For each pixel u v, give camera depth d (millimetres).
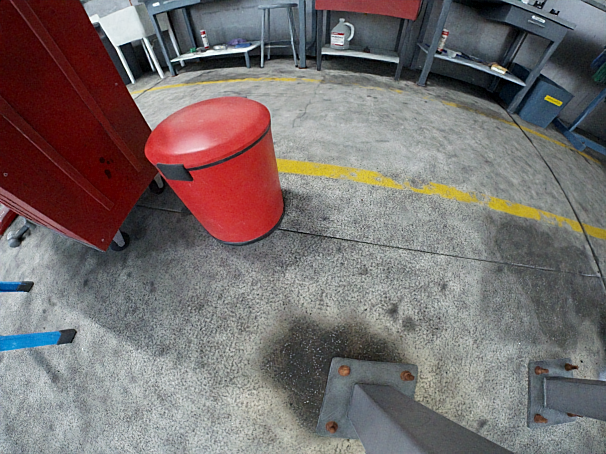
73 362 439
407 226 734
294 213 762
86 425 337
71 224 410
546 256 653
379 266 656
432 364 490
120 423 364
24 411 309
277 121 1088
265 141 441
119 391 418
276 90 1329
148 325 542
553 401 335
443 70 1704
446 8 870
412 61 1664
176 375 470
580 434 282
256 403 445
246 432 398
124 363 468
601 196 878
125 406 396
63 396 370
